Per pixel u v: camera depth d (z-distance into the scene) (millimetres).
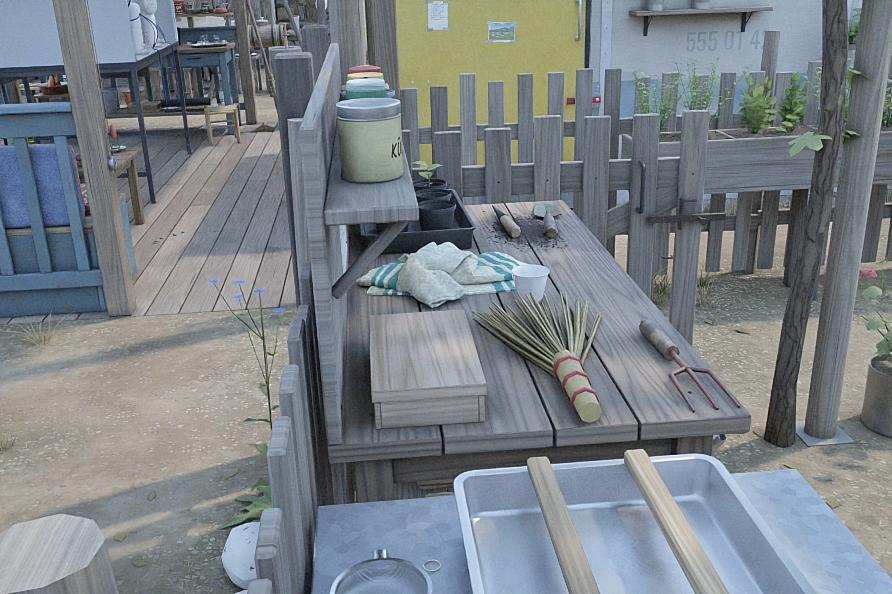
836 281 2547
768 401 2968
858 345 3367
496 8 4817
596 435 1197
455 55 4887
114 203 3728
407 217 1065
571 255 1885
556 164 2565
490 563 954
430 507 1061
